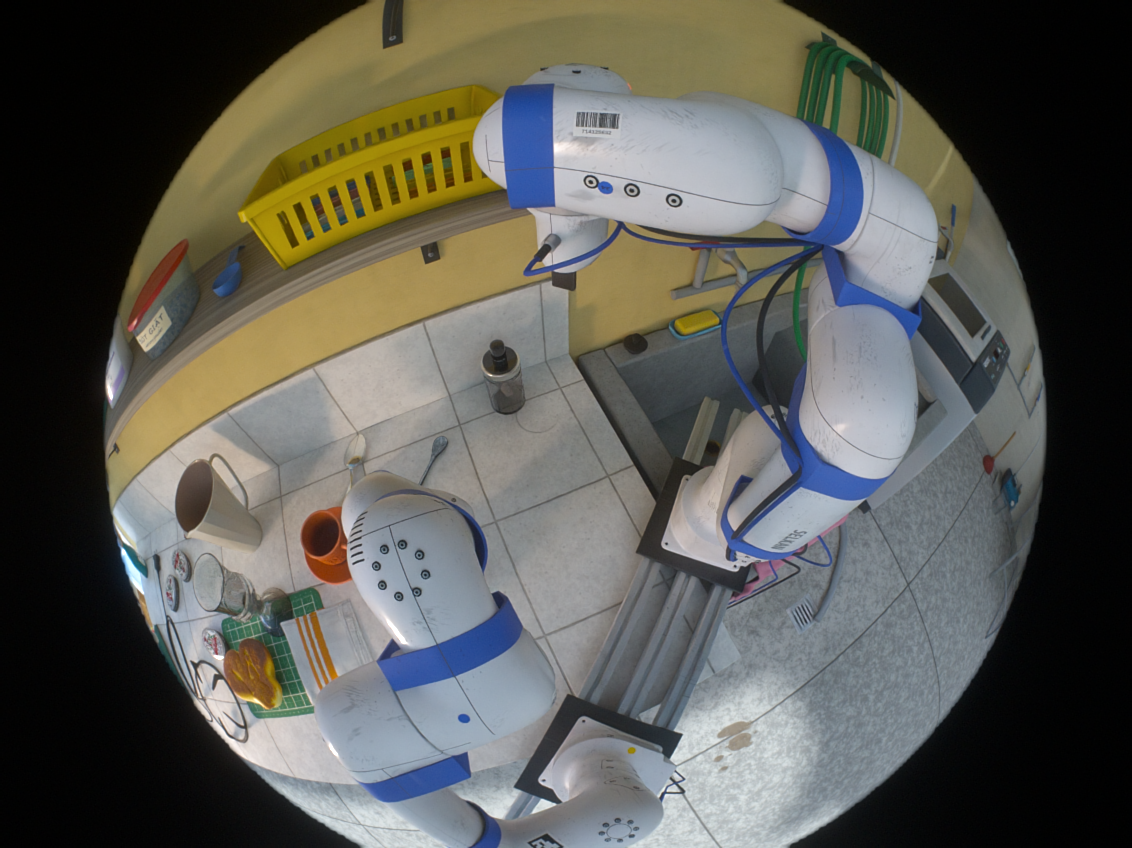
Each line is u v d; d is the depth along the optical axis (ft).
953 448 5.415
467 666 0.625
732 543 1.109
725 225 0.616
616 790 0.806
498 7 0.898
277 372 1.873
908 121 1.802
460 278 2.026
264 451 2.188
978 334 2.690
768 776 3.098
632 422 2.629
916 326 0.657
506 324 2.380
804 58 1.348
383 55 0.910
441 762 0.607
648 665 1.736
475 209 1.104
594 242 0.984
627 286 2.591
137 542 1.802
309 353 1.906
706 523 1.822
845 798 2.366
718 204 0.572
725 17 1.096
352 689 0.615
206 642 1.538
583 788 0.914
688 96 0.574
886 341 0.627
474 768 1.495
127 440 1.309
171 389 1.452
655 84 1.471
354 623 1.866
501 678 0.641
